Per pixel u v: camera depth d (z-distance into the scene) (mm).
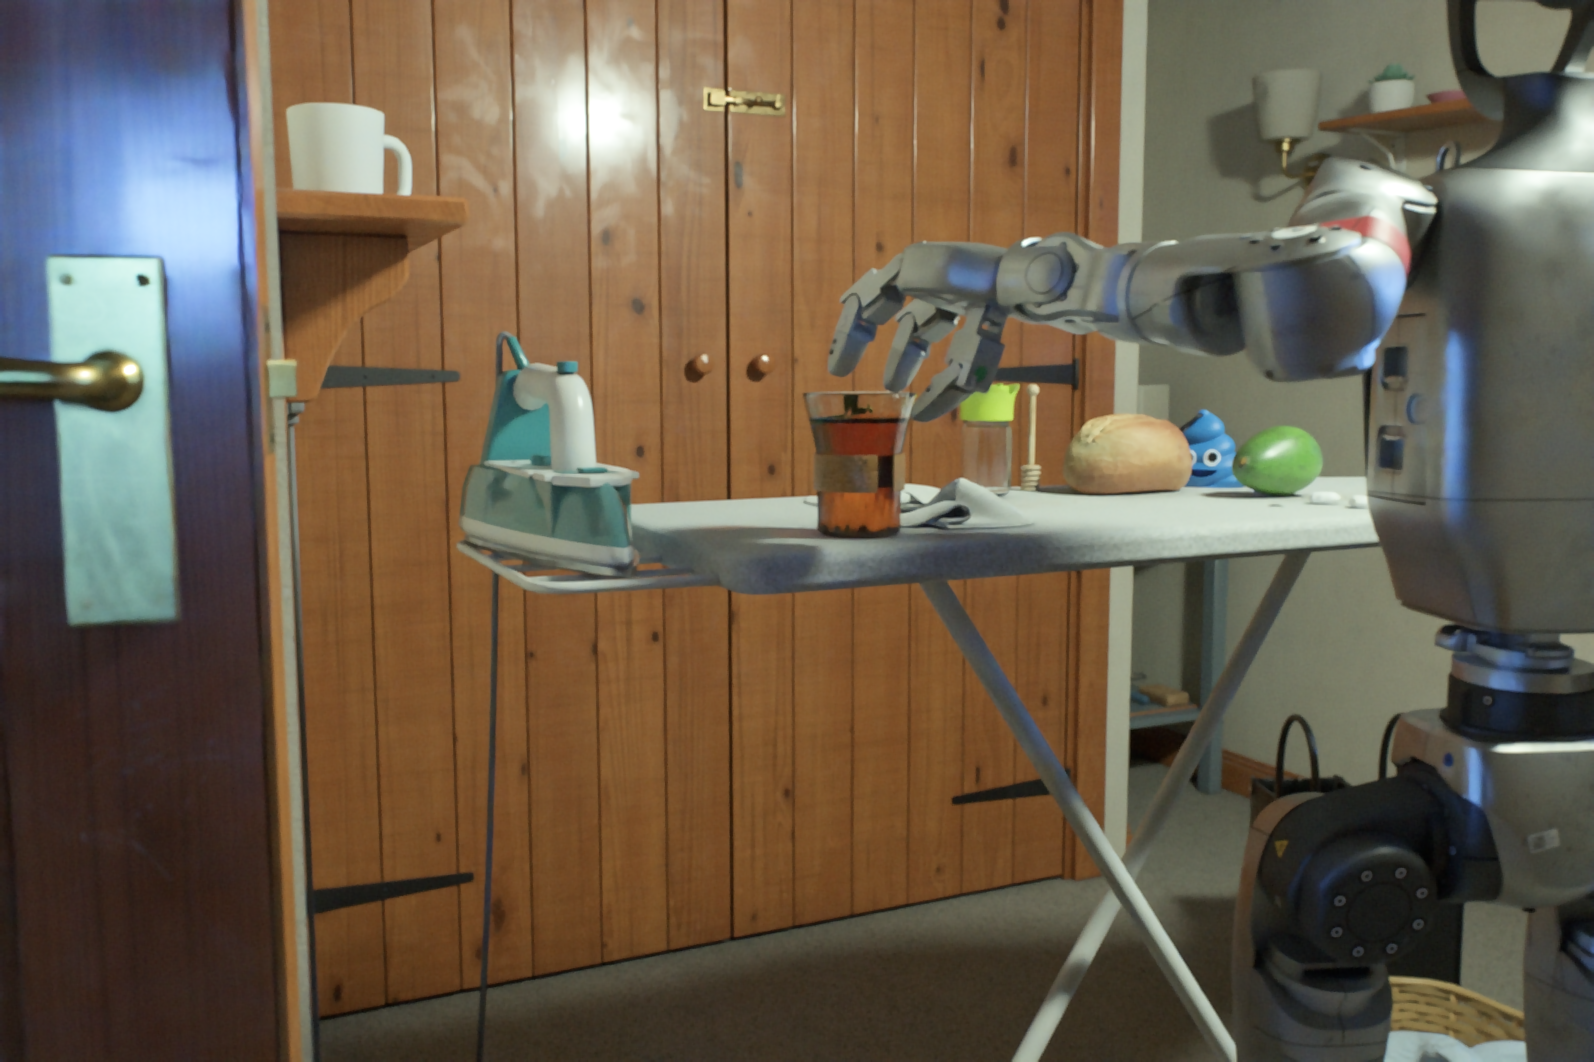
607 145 2116
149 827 561
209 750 564
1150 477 1324
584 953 2231
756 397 2265
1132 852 1347
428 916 2115
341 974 2066
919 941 2358
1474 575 829
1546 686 854
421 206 878
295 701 769
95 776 554
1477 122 2536
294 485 1263
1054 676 2582
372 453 2011
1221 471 1405
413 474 2040
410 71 1982
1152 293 736
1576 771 847
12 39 519
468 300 2049
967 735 2511
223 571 558
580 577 945
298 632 1276
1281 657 3051
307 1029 789
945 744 2492
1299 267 653
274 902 577
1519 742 853
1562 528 820
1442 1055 1543
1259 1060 942
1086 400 2531
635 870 2255
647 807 2253
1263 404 3064
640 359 2173
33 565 539
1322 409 2909
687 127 2169
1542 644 872
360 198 861
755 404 2265
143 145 534
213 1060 577
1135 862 1343
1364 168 801
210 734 563
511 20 2038
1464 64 879
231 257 546
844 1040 2008
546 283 2097
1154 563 1056
